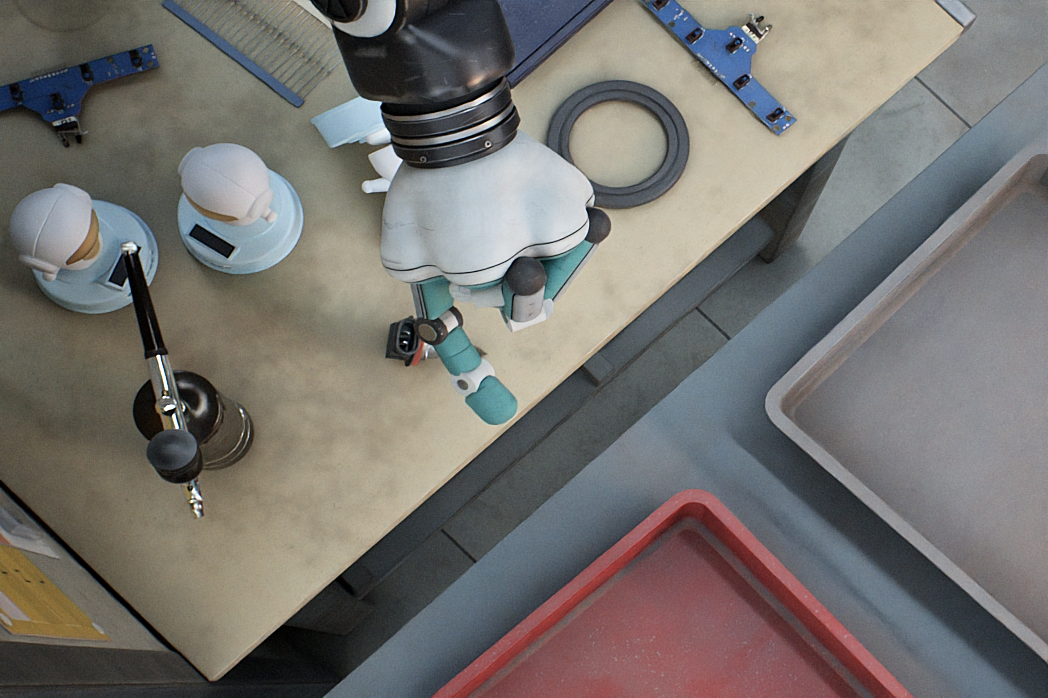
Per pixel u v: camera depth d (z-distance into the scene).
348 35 1.053
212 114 1.444
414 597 2.186
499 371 1.430
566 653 1.440
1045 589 1.473
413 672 1.432
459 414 1.423
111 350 1.412
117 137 1.436
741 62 1.473
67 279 1.394
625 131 1.465
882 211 1.511
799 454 1.477
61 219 1.315
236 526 1.399
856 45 1.489
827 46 1.487
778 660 1.450
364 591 2.027
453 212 1.065
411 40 1.030
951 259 1.507
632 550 1.412
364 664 1.430
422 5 1.025
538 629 1.403
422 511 2.043
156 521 1.396
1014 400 1.493
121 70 1.436
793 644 1.453
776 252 2.204
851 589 1.465
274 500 1.404
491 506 2.208
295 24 1.459
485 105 1.062
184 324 1.419
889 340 1.493
